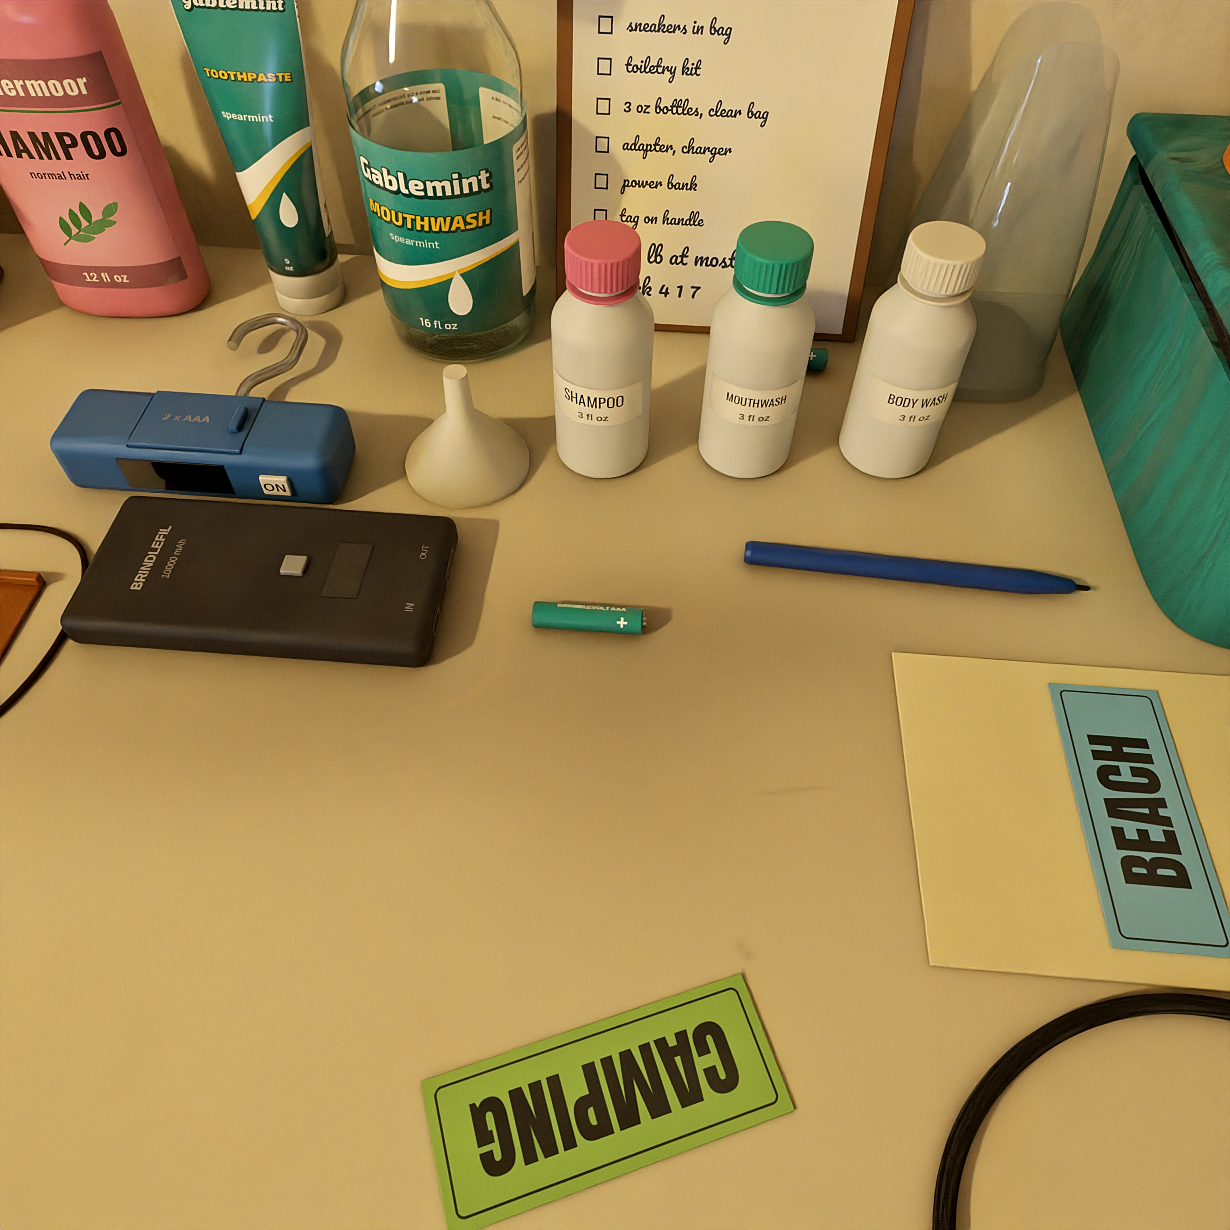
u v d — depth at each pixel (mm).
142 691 362
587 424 408
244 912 310
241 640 361
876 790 341
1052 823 332
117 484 417
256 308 510
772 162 454
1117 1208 264
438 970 300
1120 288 444
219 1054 284
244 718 355
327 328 500
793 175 457
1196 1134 275
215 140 522
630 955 304
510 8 460
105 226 460
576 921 310
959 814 334
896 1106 278
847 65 431
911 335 379
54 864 320
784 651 377
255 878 317
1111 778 342
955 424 461
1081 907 314
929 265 361
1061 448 452
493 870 320
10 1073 281
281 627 361
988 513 425
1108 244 459
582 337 376
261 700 360
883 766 346
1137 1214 263
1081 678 370
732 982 298
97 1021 290
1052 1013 295
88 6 399
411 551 385
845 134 446
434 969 300
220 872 319
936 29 453
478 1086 279
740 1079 281
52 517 415
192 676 366
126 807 332
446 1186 264
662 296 492
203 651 369
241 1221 259
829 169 454
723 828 331
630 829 330
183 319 503
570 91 444
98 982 297
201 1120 274
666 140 452
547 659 373
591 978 299
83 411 413
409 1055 285
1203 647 381
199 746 348
